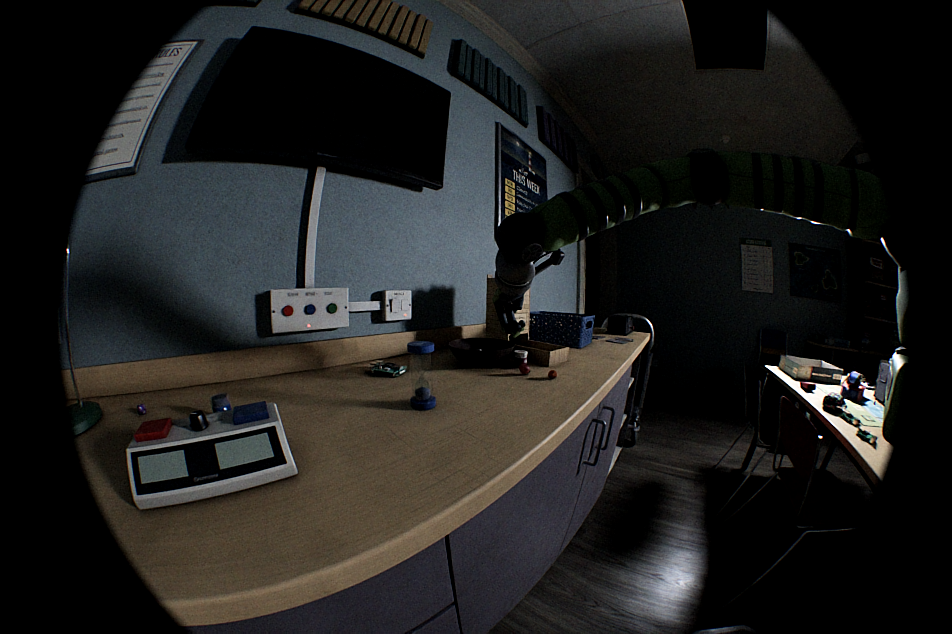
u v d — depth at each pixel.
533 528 0.391
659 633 0.249
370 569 0.116
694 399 2.181
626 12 0.441
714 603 0.247
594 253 3.004
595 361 0.678
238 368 0.375
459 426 0.327
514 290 0.405
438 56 0.625
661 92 0.993
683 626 0.229
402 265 0.708
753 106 0.602
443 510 0.174
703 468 1.088
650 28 0.488
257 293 0.417
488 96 0.843
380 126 0.503
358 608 0.122
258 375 0.413
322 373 0.501
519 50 0.920
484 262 0.967
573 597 0.526
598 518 0.938
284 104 0.302
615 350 0.824
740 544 0.437
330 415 0.318
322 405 0.346
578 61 0.953
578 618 0.427
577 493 0.595
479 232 0.929
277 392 0.362
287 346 0.467
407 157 0.586
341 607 0.110
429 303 0.797
